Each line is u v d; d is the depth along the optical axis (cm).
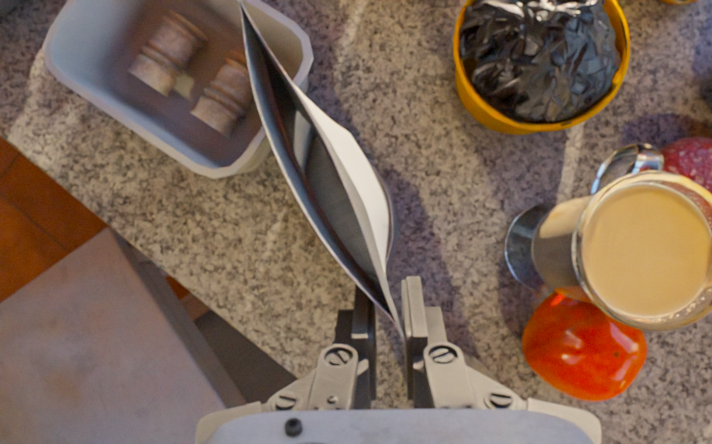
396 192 38.5
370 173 25.4
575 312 31.3
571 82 30.1
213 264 39.3
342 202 36.3
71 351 45.3
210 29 40.0
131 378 44.9
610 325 29.8
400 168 38.6
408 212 38.4
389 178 38.6
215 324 104.5
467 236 38.0
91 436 44.9
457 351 15.7
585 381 30.1
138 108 39.5
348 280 38.6
